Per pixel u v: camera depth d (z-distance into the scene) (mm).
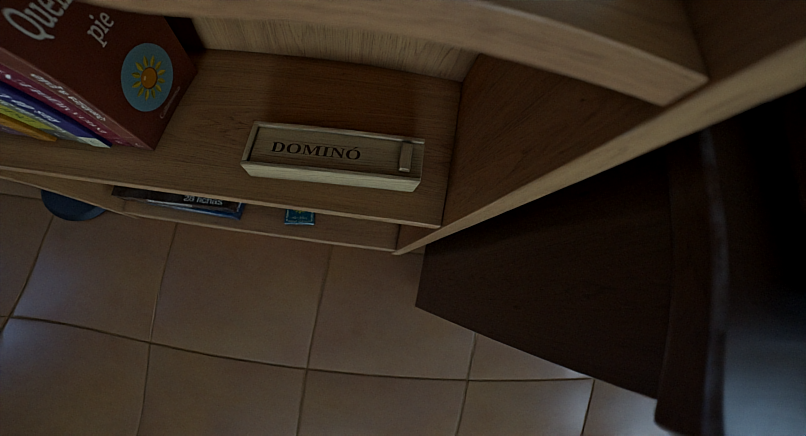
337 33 377
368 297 820
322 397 737
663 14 90
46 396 610
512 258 340
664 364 129
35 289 660
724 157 132
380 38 383
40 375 618
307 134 360
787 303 119
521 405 811
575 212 252
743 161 135
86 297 684
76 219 713
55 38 193
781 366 110
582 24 78
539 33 82
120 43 244
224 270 774
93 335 664
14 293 648
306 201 382
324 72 429
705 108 95
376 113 426
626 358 164
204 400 680
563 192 274
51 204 696
